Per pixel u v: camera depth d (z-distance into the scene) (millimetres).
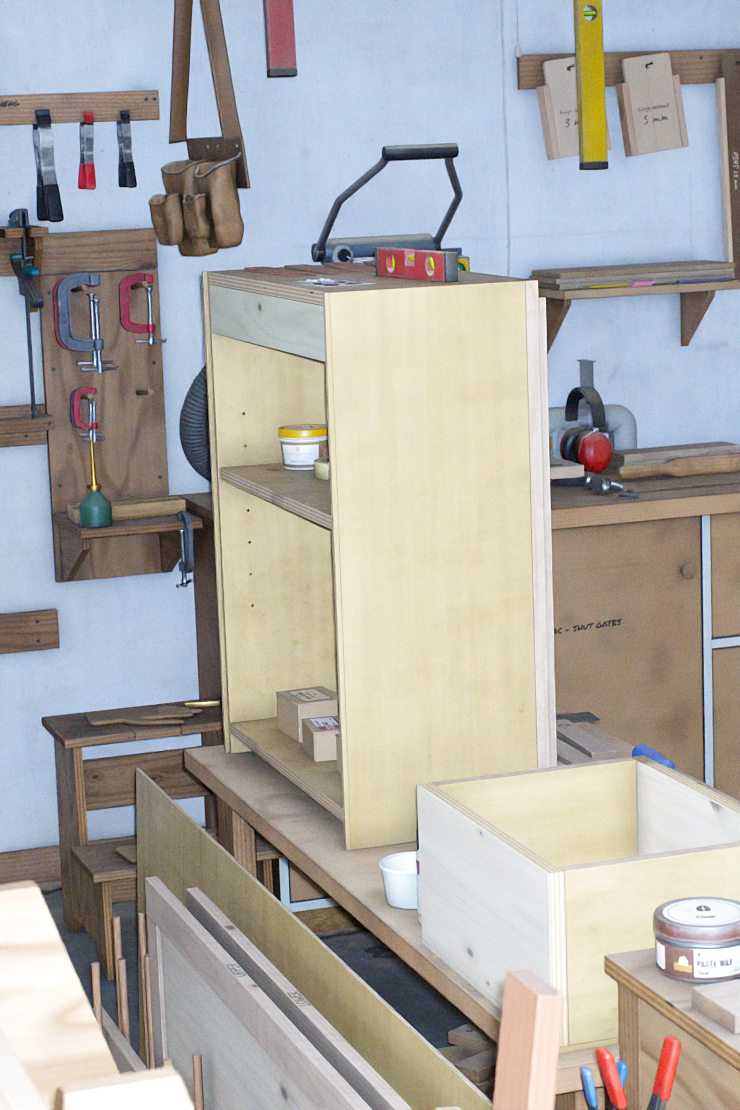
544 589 3487
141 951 4126
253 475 3821
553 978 2667
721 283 5836
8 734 5697
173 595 5776
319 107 5713
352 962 5169
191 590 5788
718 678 5504
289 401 3944
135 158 5592
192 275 5676
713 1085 2377
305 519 3983
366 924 3213
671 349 6096
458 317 3384
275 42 4988
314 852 3448
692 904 2534
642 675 5437
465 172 5853
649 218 6024
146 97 5473
